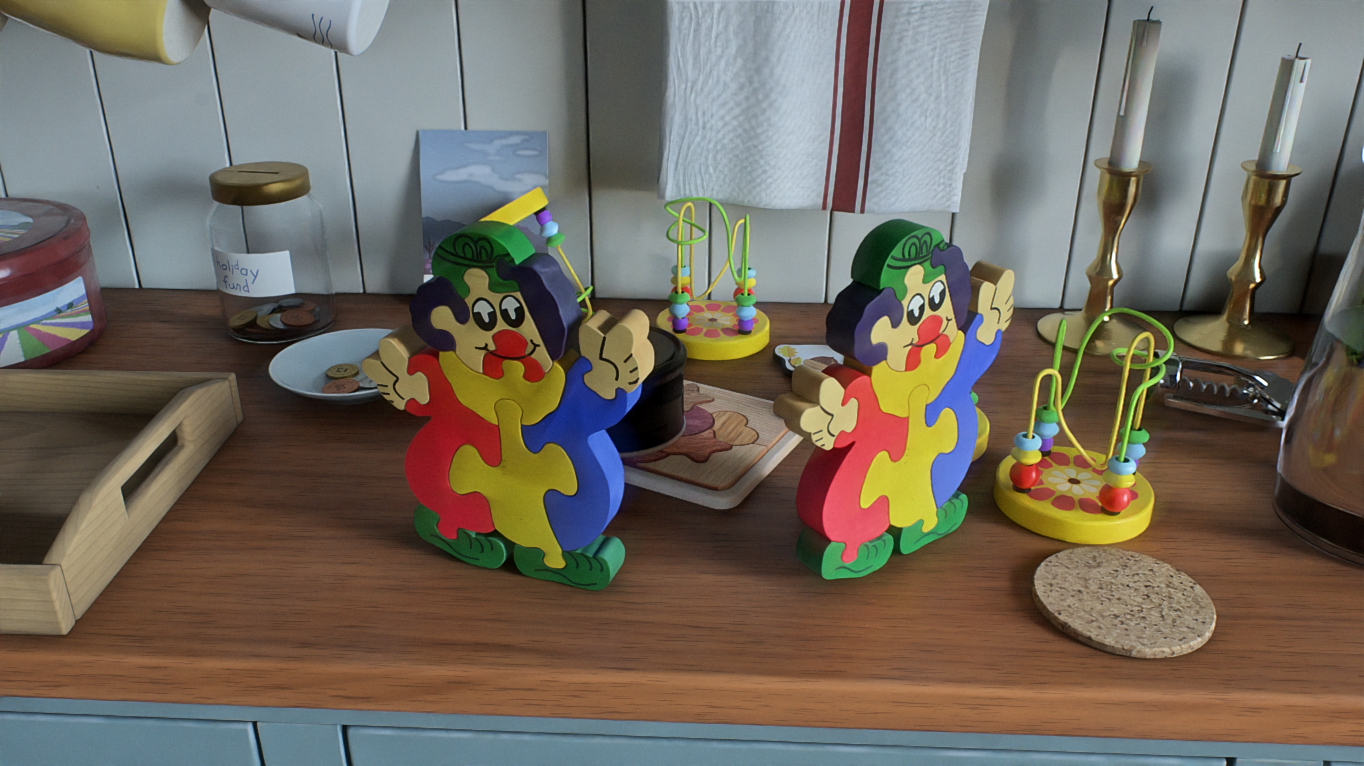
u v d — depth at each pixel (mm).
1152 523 662
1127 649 550
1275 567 622
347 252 974
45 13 680
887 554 619
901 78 819
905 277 546
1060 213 930
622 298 980
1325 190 912
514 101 912
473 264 541
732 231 950
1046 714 536
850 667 545
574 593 597
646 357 542
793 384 550
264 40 900
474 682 544
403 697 550
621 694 543
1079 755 586
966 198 928
